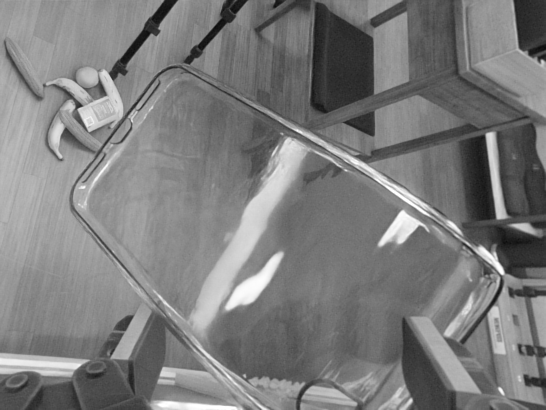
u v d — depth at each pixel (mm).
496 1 1141
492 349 2319
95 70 1449
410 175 2348
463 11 1187
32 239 1279
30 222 1287
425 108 2576
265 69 1966
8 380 121
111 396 115
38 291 1257
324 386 1715
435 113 2618
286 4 1838
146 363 143
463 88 1226
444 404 118
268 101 1929
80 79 1427
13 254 1245
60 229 1326
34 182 1319
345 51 1738
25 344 1212
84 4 1554
